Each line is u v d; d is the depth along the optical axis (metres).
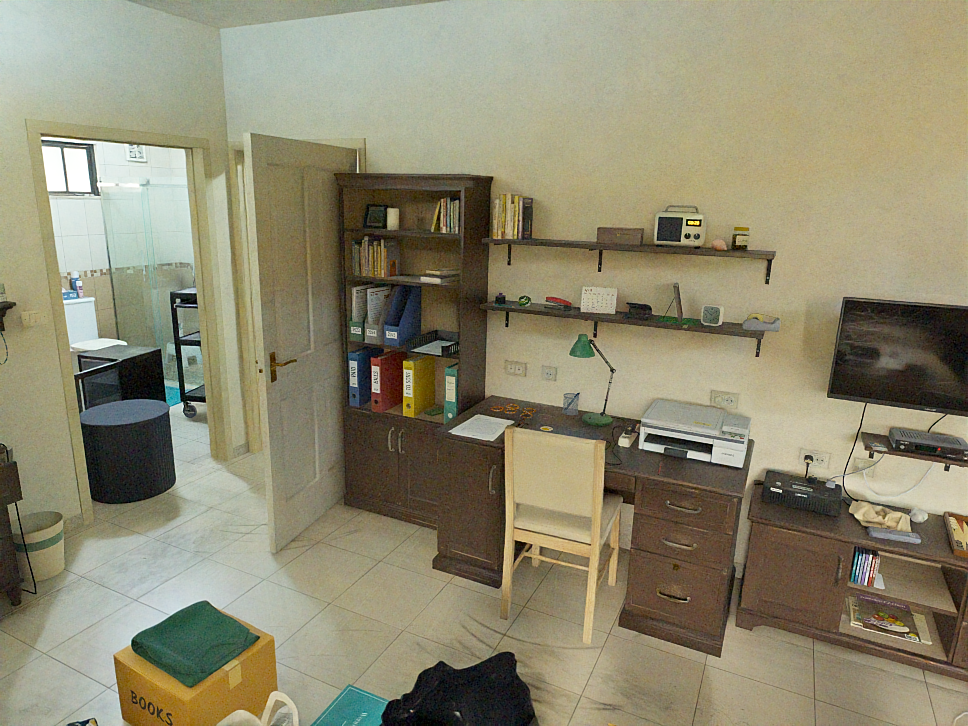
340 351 3.757
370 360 3.764
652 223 3.061
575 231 3.236
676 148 2.943
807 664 2.634
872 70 2.558
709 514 2.566
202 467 4.361
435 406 3.753
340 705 2.204
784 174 2.772
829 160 2.687
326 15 3.604
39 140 3.109
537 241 3.104
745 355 3.001
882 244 2.667
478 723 2.075
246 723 1.908
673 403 3.051
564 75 3.097
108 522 3.619
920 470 2.781
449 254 3.553
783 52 2.679
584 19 3.002
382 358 3.552
